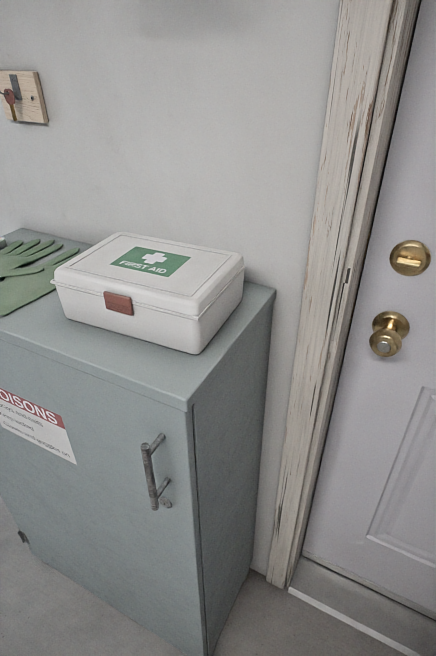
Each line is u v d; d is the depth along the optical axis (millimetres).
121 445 645
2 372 708
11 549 1368
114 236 694
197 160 665
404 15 464
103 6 607
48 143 791
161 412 545
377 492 1027
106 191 786
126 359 564
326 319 691
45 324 634
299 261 674
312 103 545
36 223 929
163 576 858
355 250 621
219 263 609
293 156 592
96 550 975
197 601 842
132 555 879
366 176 561
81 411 648
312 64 522
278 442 933
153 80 630
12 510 1136
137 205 769
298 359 763
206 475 657
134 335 596
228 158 639
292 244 664
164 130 664
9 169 878
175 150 674
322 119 550
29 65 719
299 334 733
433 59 550
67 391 635
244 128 604
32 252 832
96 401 609
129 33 610
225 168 650
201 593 834
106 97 682
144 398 546
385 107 514
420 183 633
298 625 1186
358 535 1151
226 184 663
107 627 1186
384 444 936
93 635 1170
